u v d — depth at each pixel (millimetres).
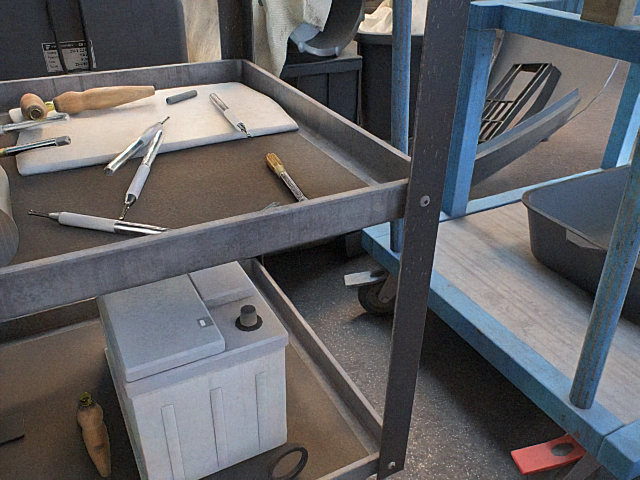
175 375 540
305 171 548
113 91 652
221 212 472
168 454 588
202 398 574
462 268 959
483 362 996
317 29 1617
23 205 476
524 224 1097
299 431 692
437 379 958
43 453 657
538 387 730
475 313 843
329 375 768
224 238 398
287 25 1394
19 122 584
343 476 613
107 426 693
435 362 994
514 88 2520
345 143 581
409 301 516
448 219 1103
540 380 726
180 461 599
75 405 720
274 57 1366
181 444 590
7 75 1184
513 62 1793
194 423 585
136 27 1259
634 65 1199
